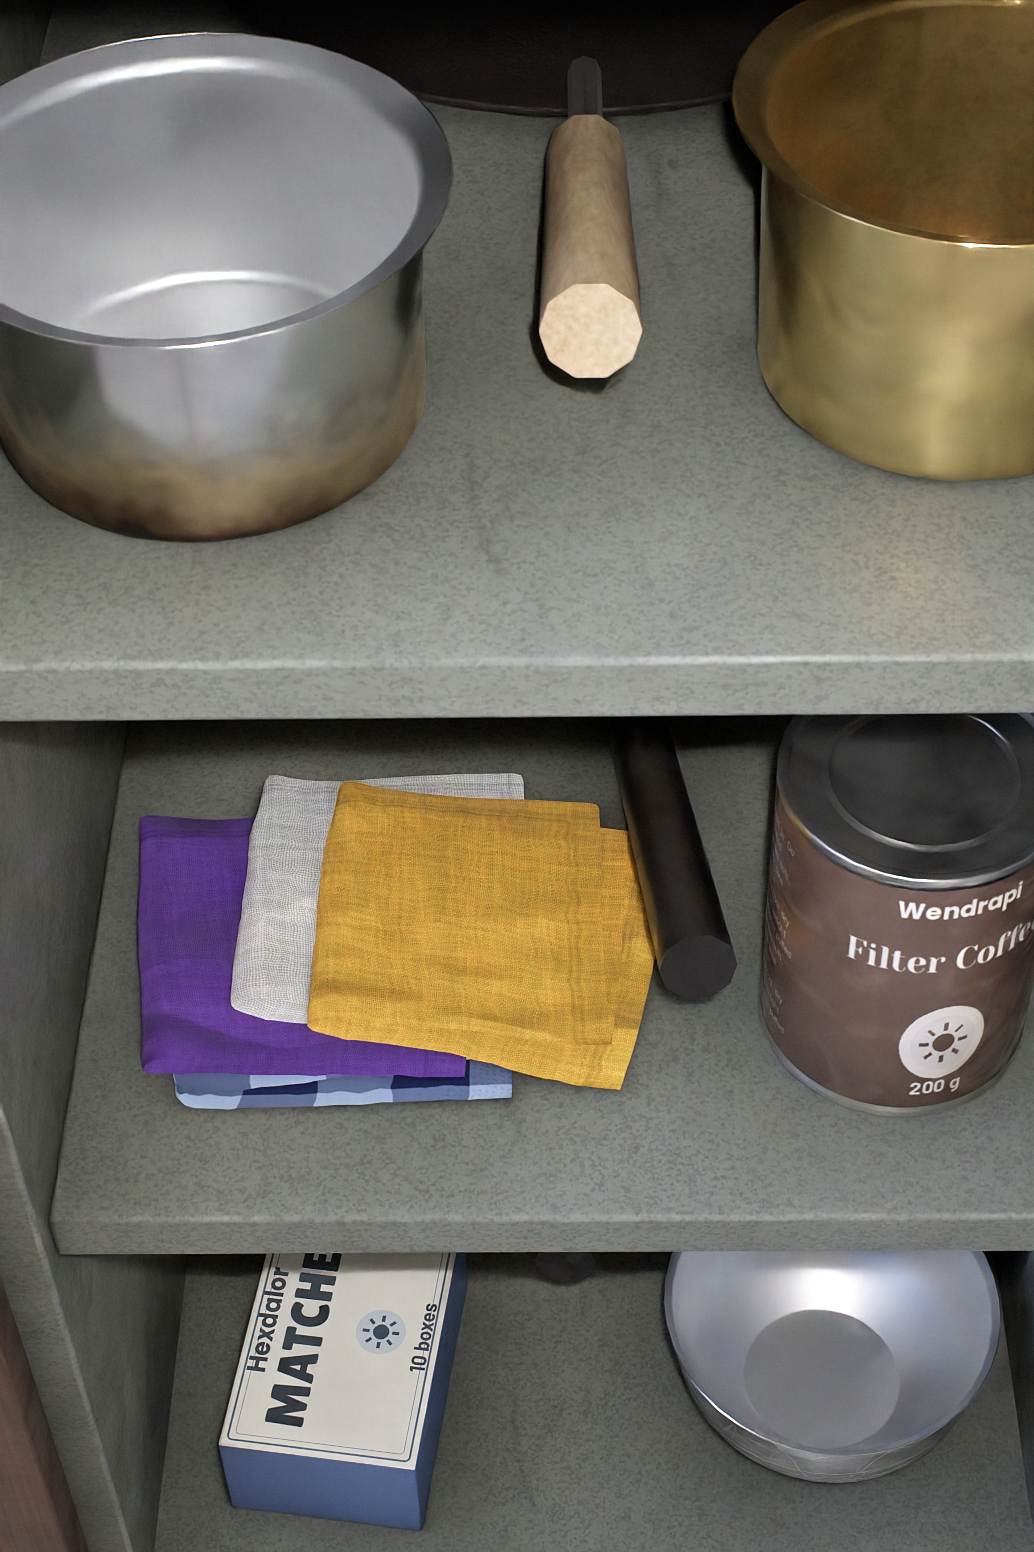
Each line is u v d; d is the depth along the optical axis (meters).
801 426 0.645
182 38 0.653
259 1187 0.782
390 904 0.833
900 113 0.668
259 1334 0.973
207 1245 0.784
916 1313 1.017
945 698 0.603
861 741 0.751
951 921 0.724
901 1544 0.963
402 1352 0.967
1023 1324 0.980
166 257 0.689
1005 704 0.604
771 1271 1.031
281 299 0.689
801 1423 0.997
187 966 0.823
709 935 0.757
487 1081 0.801
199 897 0.845
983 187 0.684
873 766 0.744
